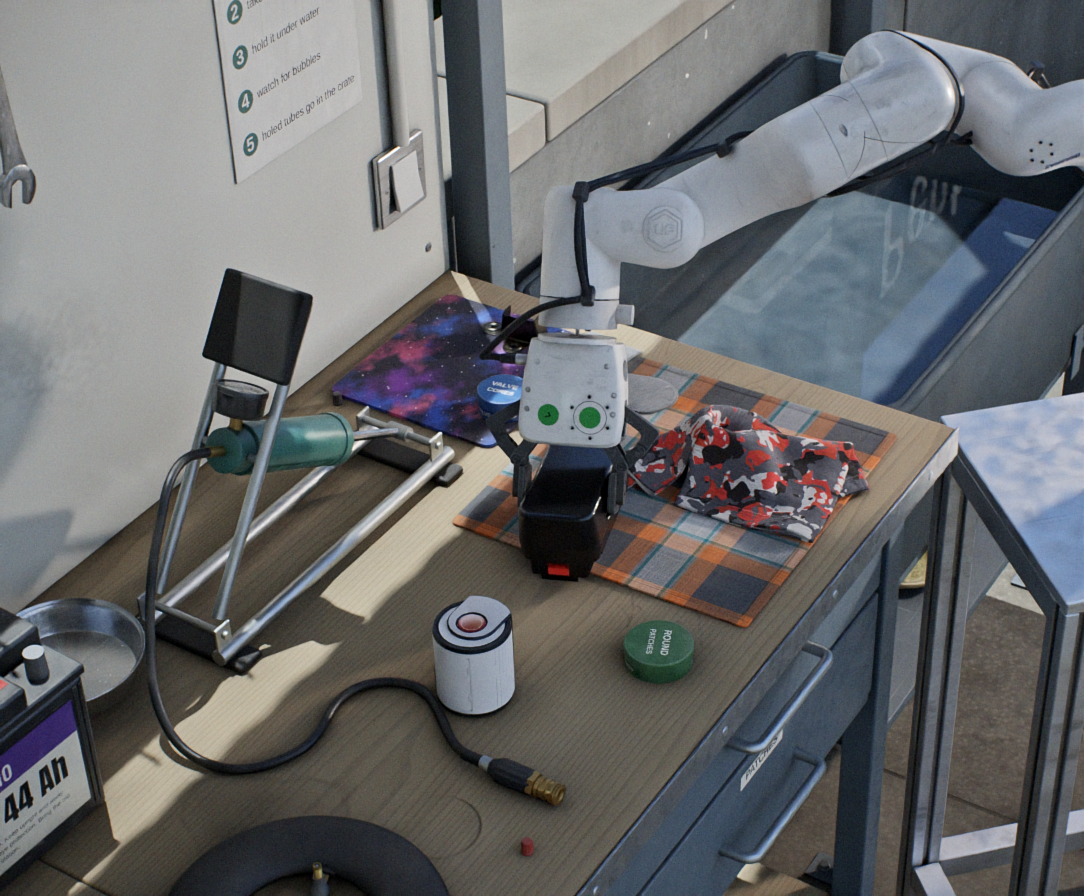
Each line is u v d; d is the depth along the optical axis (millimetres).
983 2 3929
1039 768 2294
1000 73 2070
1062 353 2989
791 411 2284
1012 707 3222
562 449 2119
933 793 2723
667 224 1990
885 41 2048
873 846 2606
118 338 2062
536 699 1937
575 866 1772
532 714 1921
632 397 2310
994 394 2765
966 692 3251
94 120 1943
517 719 1917
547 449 2123
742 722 2099
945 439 2242
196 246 2123
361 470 2227
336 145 2275
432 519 2156
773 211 2085
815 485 2157
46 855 1800
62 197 1937
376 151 2342
